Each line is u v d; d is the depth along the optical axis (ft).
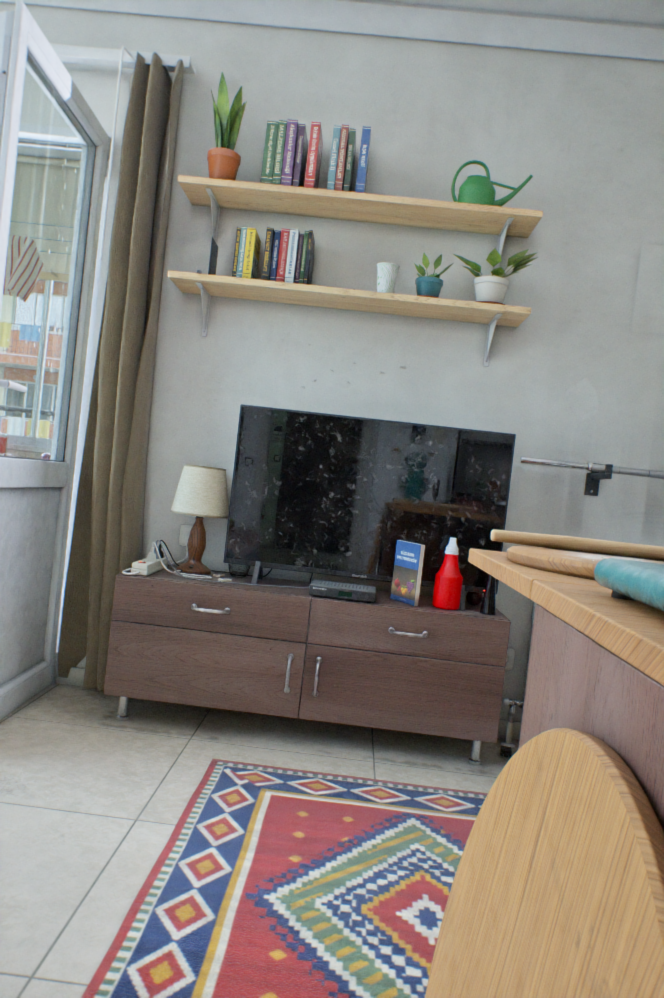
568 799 1.694
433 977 2.412
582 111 9.134
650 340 9.159
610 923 1.349
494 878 2.066
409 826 6.513
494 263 8.613
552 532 9.254
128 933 4.602
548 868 1.703
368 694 8.101
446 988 2.239
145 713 8.752
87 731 7.970
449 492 8.682
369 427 8.702
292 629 8.119
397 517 8.711
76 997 4.039
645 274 9.145
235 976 4.318
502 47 9.148
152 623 8.178
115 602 8.189
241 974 4.341
